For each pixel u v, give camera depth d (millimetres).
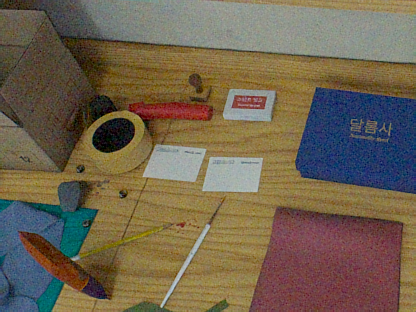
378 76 1068
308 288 829
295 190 944
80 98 1021
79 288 758
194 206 927
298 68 1079
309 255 861
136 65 1135
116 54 1113
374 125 960
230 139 1016
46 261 688
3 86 805
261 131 1027
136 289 836
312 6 589
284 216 887
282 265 851
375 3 575
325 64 1059
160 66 1128
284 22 1012
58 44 942
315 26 1011
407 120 966
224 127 1034
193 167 976
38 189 953
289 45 1062
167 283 841
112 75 1126
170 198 937
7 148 916
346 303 813
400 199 929
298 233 873
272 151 997
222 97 1082
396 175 893
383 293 823
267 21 1015
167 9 1022
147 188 951
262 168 974
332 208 920
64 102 971
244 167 974
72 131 996
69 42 1108
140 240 888
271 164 979
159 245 882
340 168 904
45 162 946
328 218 891
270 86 1099
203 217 913
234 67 1101
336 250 863
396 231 879
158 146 1006
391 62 1066
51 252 699
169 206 927
